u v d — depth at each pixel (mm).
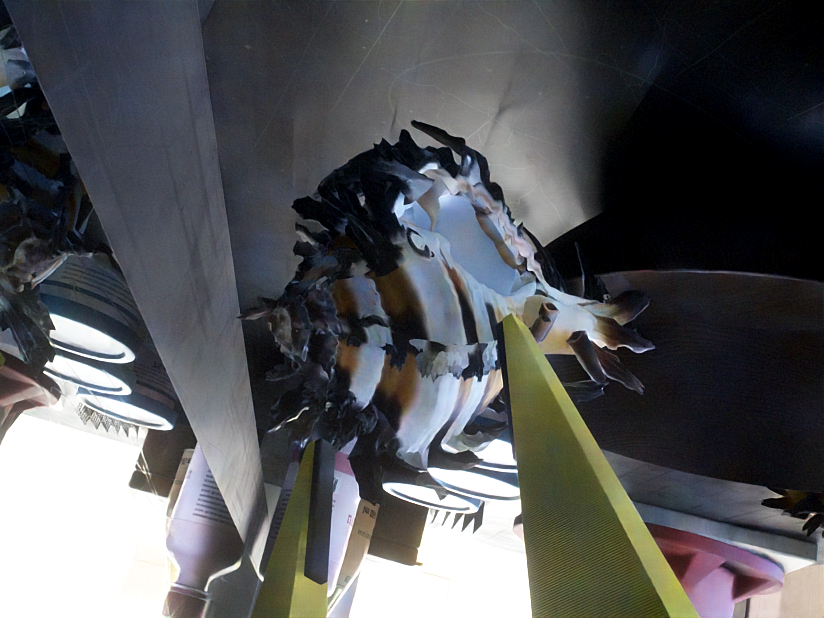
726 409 348
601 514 118
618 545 113
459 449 174
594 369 184
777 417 340
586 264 207
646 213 233
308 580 161
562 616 112
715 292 316
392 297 157
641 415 353
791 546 615
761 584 656
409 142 177
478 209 183
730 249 205
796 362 331
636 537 116
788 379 335
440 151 183
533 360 149
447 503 607
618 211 247
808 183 240
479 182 180
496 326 164
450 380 157
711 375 346
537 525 125
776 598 1826
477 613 3396
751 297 312
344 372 160
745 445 347
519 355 153
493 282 193
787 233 206
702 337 341
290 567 162
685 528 625
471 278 163
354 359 158
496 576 3452
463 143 184
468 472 492
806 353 328
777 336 332
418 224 189
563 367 339
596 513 119
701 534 623
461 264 196
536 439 136
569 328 186
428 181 171
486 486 523
